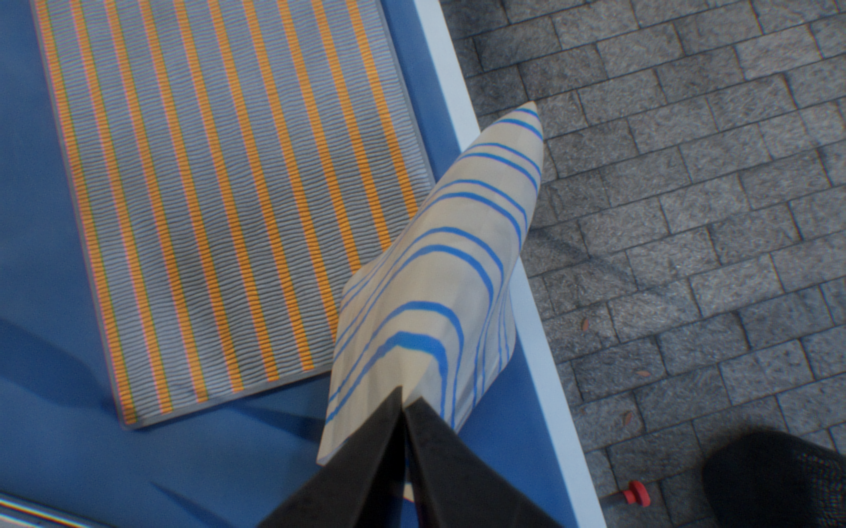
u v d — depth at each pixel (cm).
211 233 30.7
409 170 31.1
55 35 32.2
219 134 31.4
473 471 6.3
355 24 32.3
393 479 7.8
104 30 32.3
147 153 31.3
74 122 31.5
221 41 32.2
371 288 21.0
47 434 29.6
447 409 15.7
